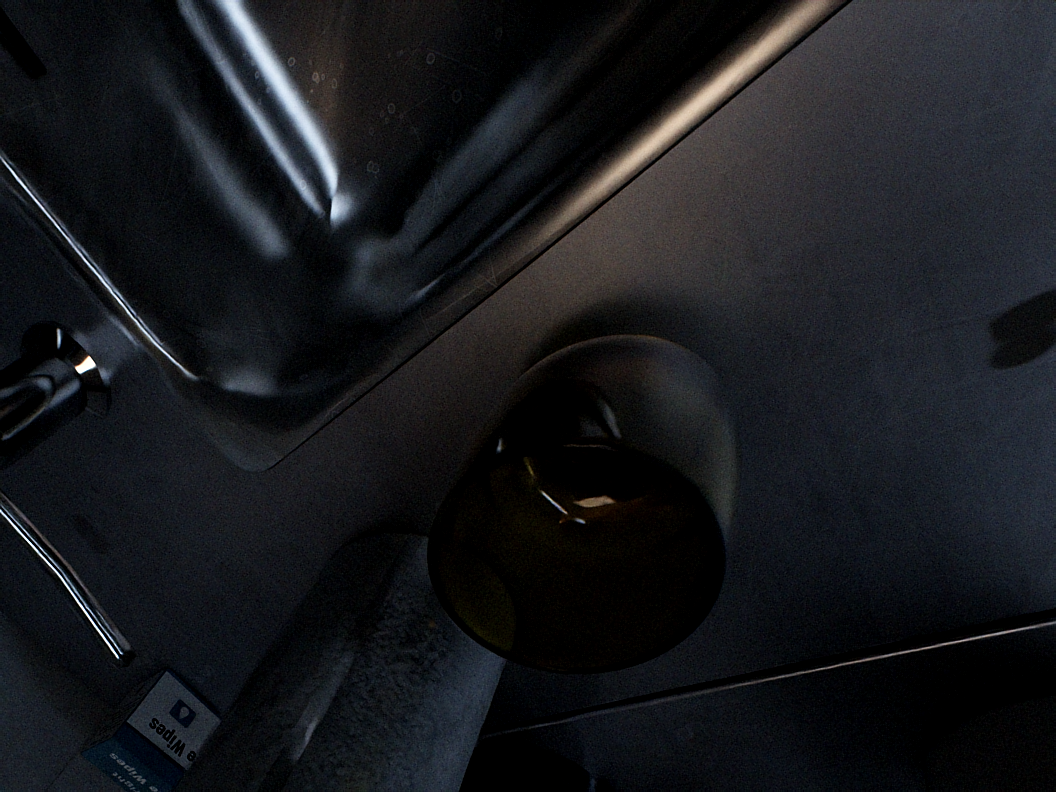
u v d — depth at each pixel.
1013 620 0.222
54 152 0.257
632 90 0.181
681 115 0.165
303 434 0.277
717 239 0.180
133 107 0.283
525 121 0.277
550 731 0.349
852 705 0.264
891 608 0.231
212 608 0.394
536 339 0.215
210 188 0.303
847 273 0.174
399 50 0.289
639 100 0.169
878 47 0.148
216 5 0.298
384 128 0.309
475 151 0.294
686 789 0.337
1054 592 0.208
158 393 0.295
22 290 0.285
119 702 0.540
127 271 0.270
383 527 0.297
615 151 0.174
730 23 0.154
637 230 0.185
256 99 0.314
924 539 0.211
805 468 0.210
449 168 0.303
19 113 0.251
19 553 0.440
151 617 0.429
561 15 0.259
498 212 0.215
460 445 0.253
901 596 0.226
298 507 0.309
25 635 0.538
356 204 0.329
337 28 0.293
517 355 0.221
